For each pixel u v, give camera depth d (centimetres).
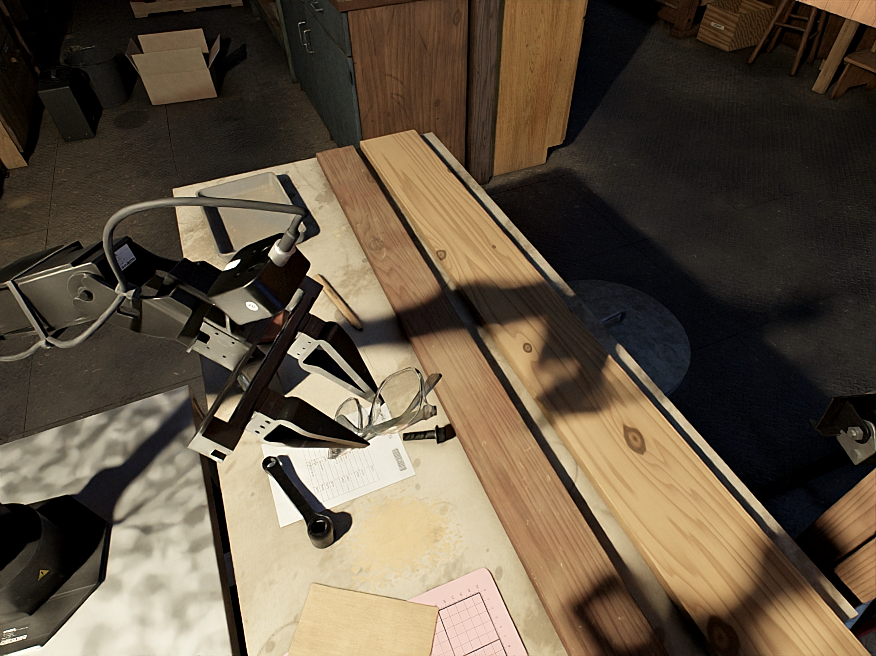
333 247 104.3
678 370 127.4
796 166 283.0
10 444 86.6
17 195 275.9
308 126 322.1
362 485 70.1
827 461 149.2
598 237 244.5
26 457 84.9
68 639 67.2
